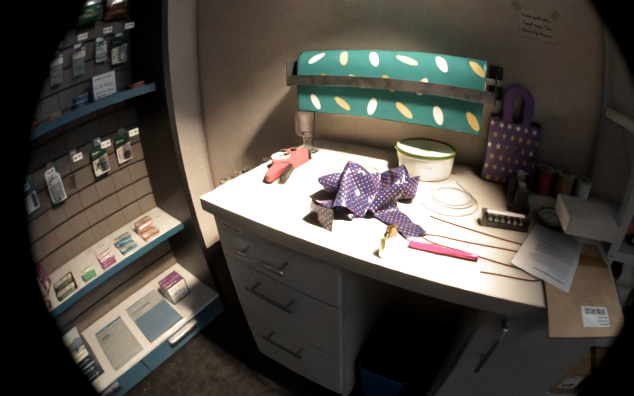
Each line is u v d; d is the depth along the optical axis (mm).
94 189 987
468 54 776
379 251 516
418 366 1121
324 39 999
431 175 791
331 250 545
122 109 1057
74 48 679
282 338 911
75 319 852
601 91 559
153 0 769
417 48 852
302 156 915
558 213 511
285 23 1044
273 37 1100
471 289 428
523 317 387
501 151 748
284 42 1086
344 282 644
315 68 888
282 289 756
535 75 684
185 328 1139
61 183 767
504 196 717
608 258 451
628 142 546
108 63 891
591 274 388
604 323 274
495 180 790
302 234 587
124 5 787
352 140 1123
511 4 620
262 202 708
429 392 762
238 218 664
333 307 674
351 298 695
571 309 330
